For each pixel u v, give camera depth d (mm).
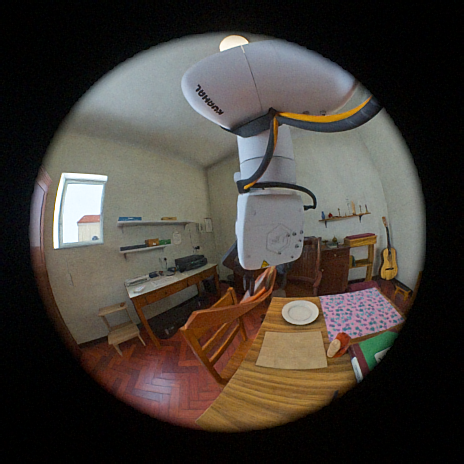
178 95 659
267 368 178
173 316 1174
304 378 98
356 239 915
